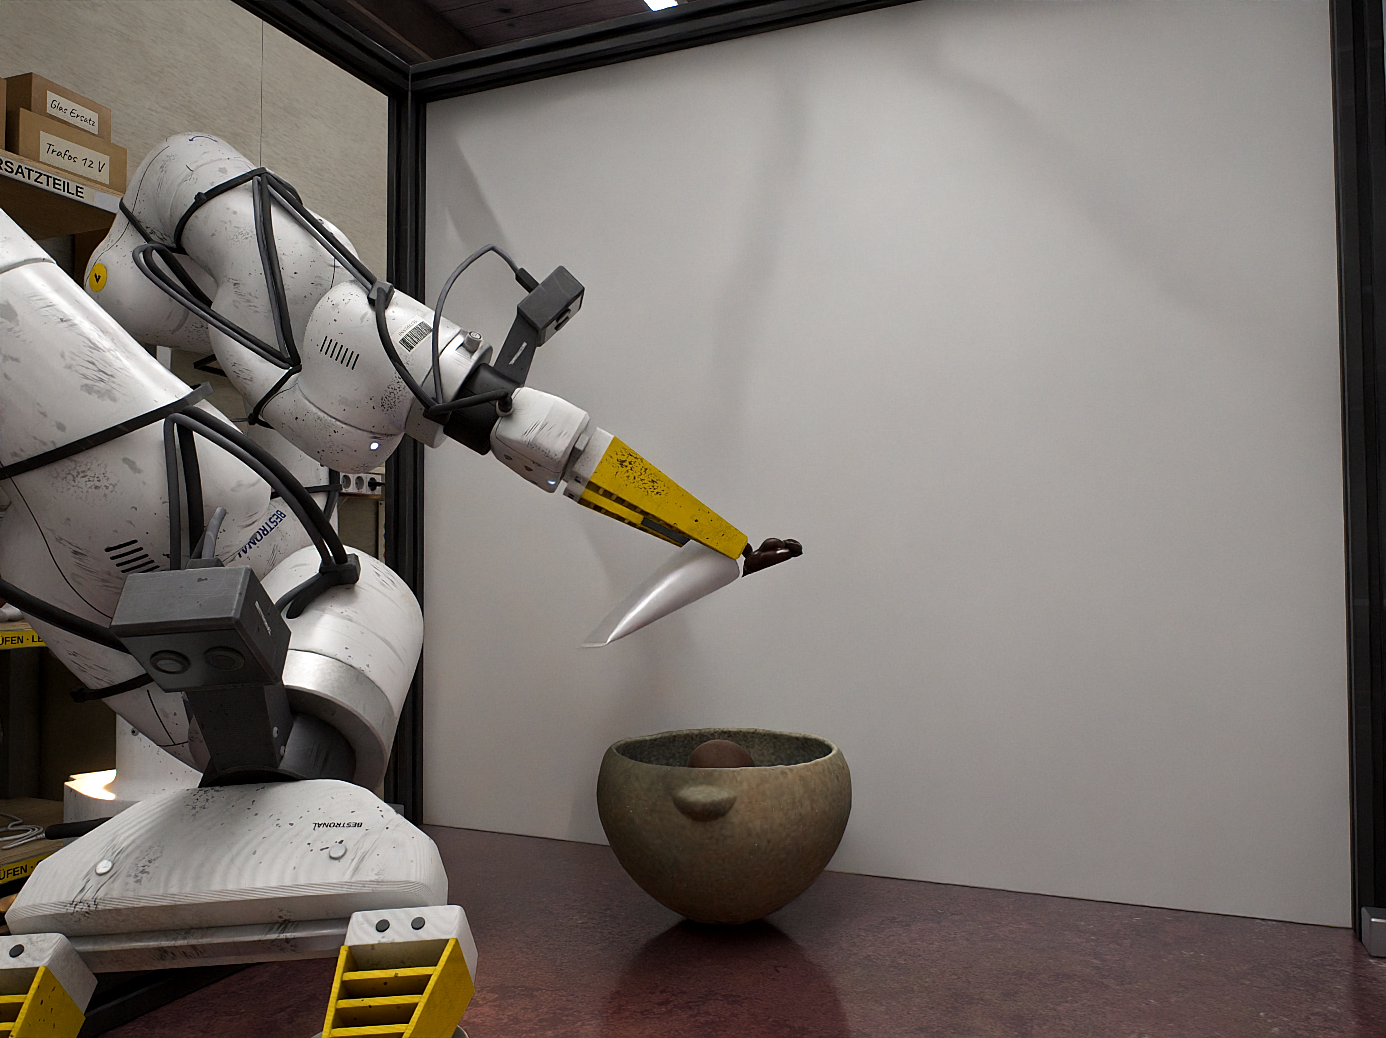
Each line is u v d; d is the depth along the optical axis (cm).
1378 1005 65.1
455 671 110.5
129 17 258.3
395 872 34.7
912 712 91.8
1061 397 87.8
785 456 97.0
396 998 31.6
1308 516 80.5
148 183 73.3
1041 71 89.1
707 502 99.9
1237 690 82.1
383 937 33.1
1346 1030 61.7
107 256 75.1
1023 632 88.4
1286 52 81.9
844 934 78.4
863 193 94.8
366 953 33.3
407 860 35.2
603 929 79.6
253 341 65.5
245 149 293.4
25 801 219.8
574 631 105.1
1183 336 84.3
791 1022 63.5
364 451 67.3
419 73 110.9
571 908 84.5
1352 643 76.9
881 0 93.5
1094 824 85.8
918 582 92.0
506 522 108.5
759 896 75.1
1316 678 80.0
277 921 35.1
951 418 91.2
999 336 89.9
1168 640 84.1
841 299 95.4
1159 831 83.9
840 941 76.9
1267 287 82.0
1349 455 77.1
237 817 36.8
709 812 71.6
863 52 95.2
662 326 102.3
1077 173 87.7
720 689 98.9
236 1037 61.6
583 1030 62.5
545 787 105.9
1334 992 67.2
